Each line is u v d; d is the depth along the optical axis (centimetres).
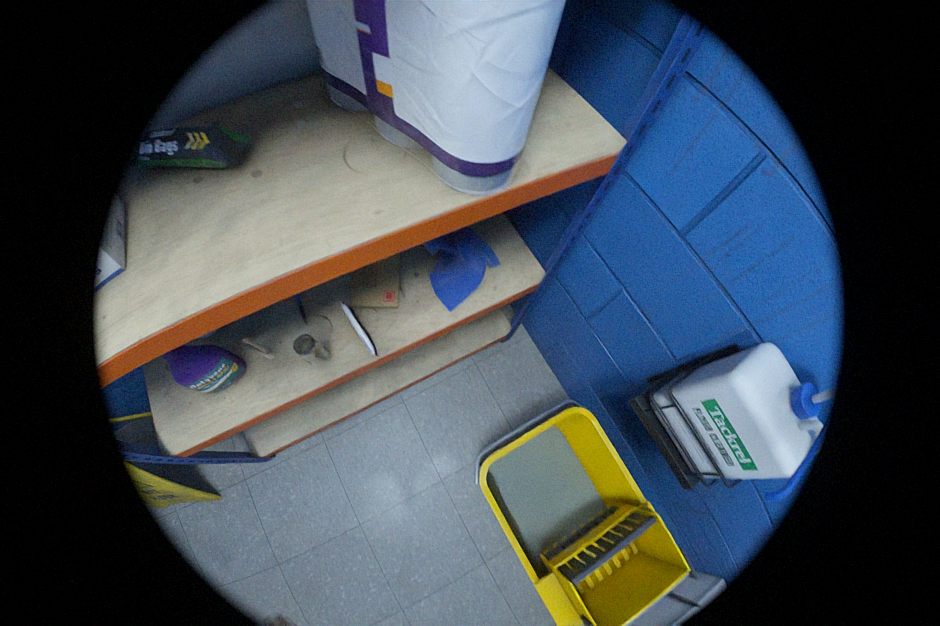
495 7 20.6
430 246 80.7
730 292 50.2
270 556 94.0
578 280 87.6
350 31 30.8
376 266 79.2
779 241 39.8
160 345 31.1
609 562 82.3
